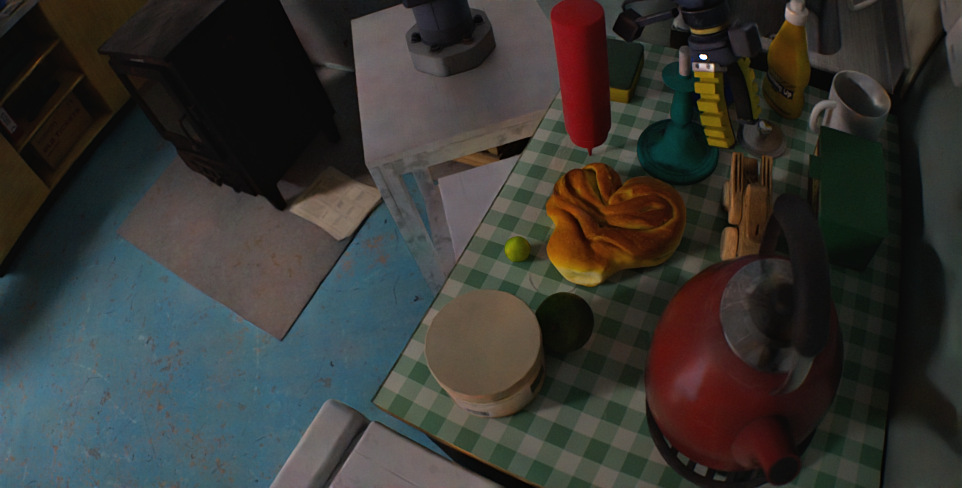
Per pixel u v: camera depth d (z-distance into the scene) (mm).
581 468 450
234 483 1378
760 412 332
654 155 622
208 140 1643
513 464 468
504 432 489
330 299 1684
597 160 652
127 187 2335
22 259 2285
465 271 606
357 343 1569
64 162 2501
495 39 1031
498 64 983
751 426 333
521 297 570
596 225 543
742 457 339
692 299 402
